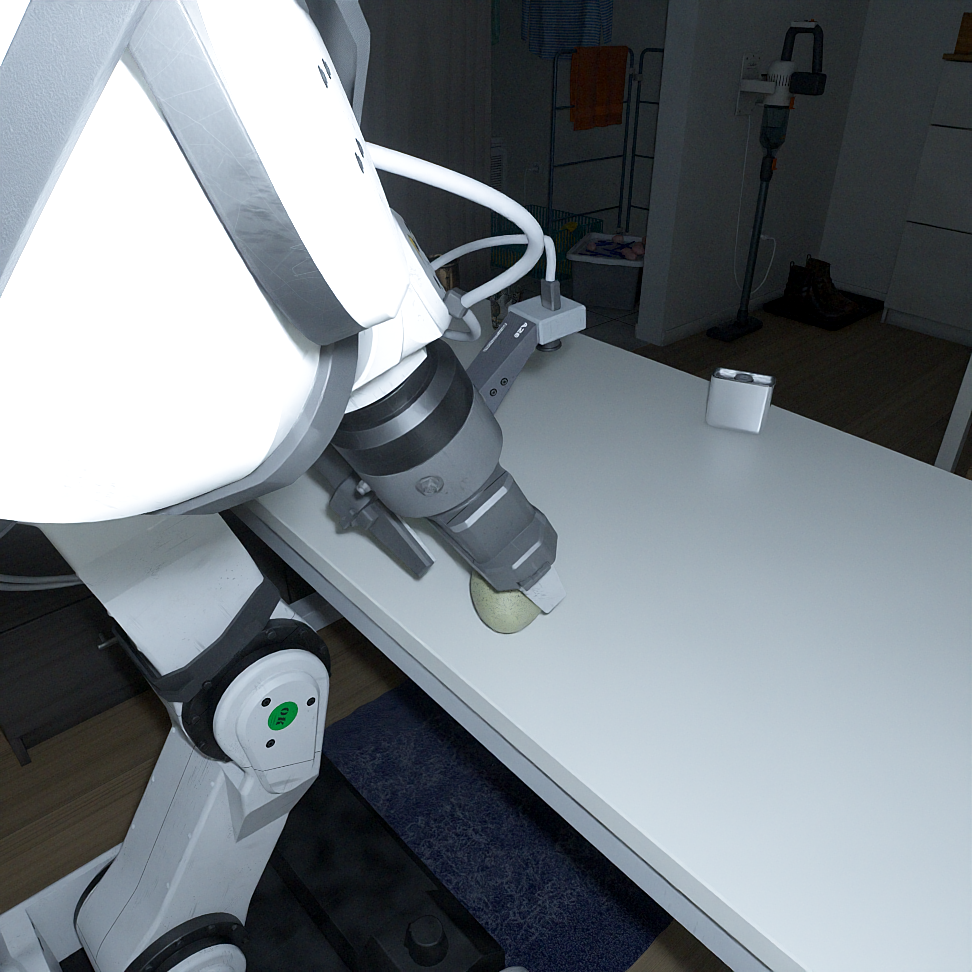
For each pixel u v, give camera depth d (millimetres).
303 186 115
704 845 428
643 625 584
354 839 1010
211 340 131
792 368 2848
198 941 757
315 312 134
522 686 531
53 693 1297
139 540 538
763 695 523
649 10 3290
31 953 730
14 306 118
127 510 169
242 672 644
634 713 511
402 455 420
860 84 3209
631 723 503
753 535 684
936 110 2816
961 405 1531
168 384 137
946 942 377
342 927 909
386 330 314
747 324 3133
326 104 124
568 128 3858
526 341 468
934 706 512
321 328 140
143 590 581
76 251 115
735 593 616
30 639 1232
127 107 108
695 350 2994
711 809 448
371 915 922
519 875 1167
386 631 610
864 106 3230
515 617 543
